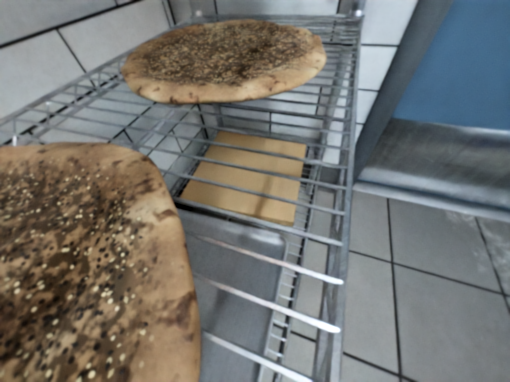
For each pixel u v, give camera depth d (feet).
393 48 1.514
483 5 1.378
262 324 1.174
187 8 1.770
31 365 0.278
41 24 1.065
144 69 0.895
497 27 1.430
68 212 0.442
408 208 2.618
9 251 0.375
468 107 1.837
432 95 1.858
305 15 1.436
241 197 1.681
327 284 0.437
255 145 2.082
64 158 0.527
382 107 1.832
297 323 1.934
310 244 2.407
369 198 2.752
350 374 1.690
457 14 1.446
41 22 1.063
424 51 1.458
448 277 2.093
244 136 2.187
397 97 1.735
